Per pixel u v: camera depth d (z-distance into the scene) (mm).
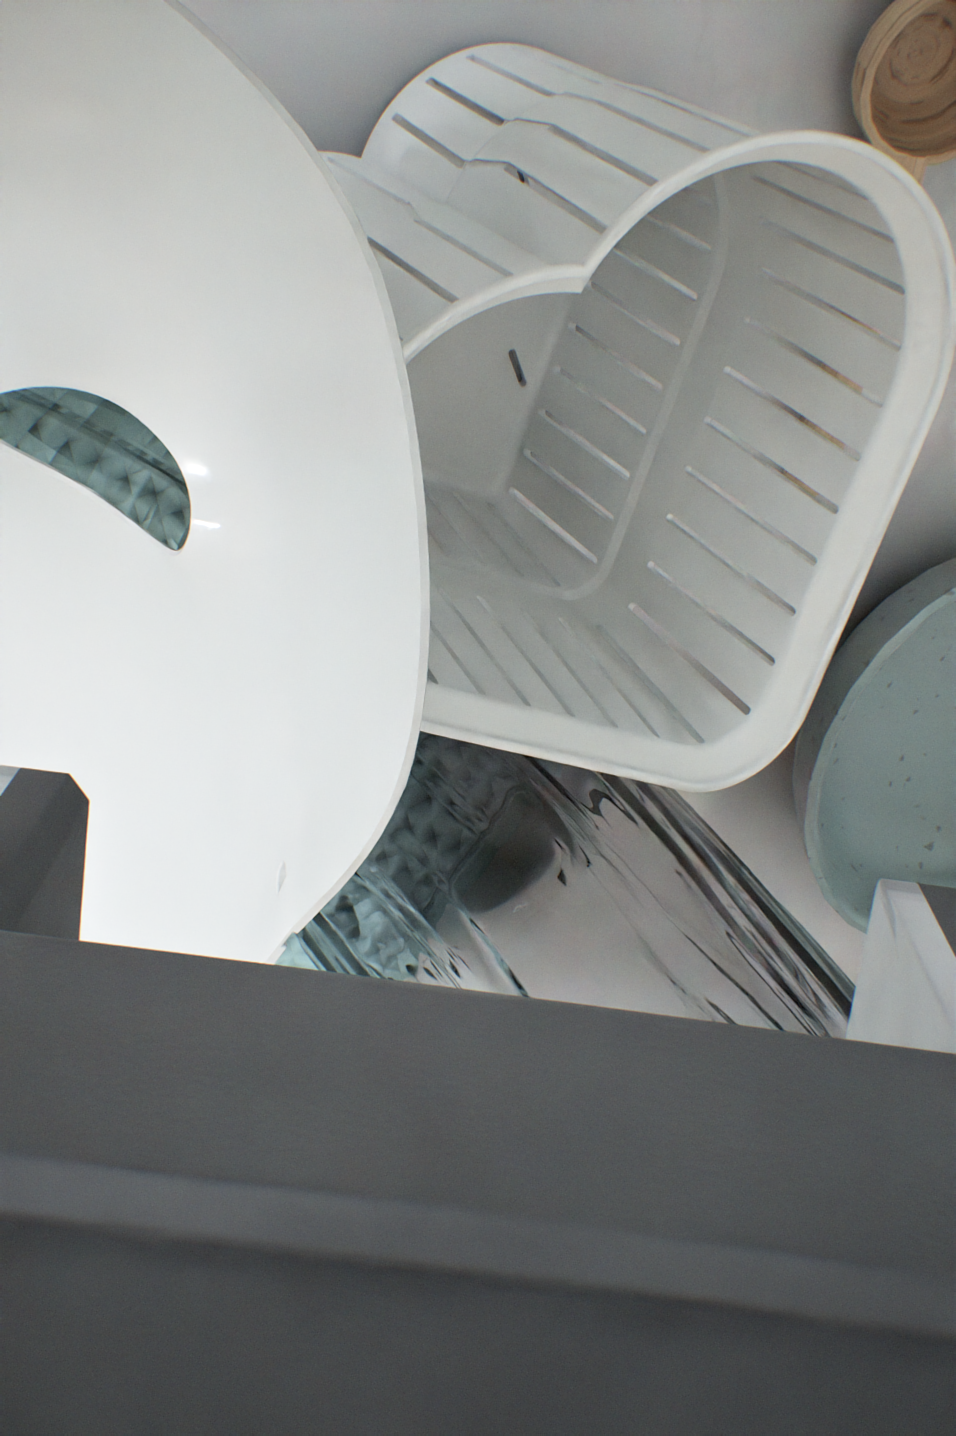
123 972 131
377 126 428
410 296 360
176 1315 108
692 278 436
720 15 451
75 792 195
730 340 429
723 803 553
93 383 365
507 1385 106
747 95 462
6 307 361
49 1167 114
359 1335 108
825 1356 111
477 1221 114
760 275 422
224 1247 113
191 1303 109
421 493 309
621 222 349
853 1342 113
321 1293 111
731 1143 123
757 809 559
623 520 450
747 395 424
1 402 426
